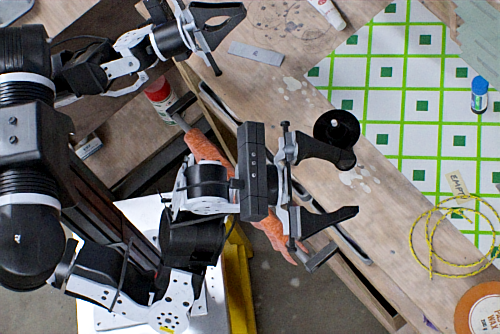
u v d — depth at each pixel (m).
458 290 1.529
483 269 1.530
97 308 2.079
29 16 1.871
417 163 1.614
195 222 1.302
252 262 2.559
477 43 1.251
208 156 2.086
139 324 2.059
